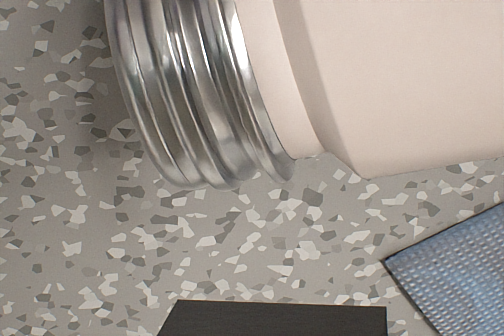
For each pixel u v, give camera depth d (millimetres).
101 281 261
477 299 273
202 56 183
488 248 265
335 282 268
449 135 182
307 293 270
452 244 263
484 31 172
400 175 252
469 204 258
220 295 267
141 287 264
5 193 244
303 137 190
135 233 254
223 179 193
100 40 225
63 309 265
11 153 238
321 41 176
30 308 264
